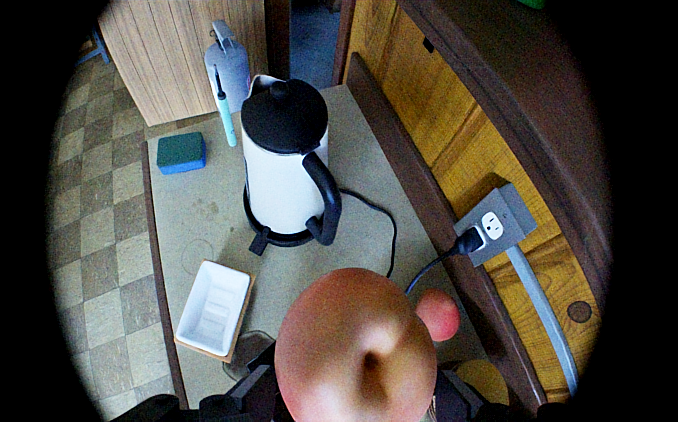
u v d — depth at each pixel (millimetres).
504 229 335
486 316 432
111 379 1049
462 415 83
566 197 107
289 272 472
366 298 105
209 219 492
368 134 627
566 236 111
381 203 555
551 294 324
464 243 371
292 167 335
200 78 1490
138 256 1297
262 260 474
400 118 546
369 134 627
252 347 415
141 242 1328
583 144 114
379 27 517
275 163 327
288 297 455
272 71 1685
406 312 110
